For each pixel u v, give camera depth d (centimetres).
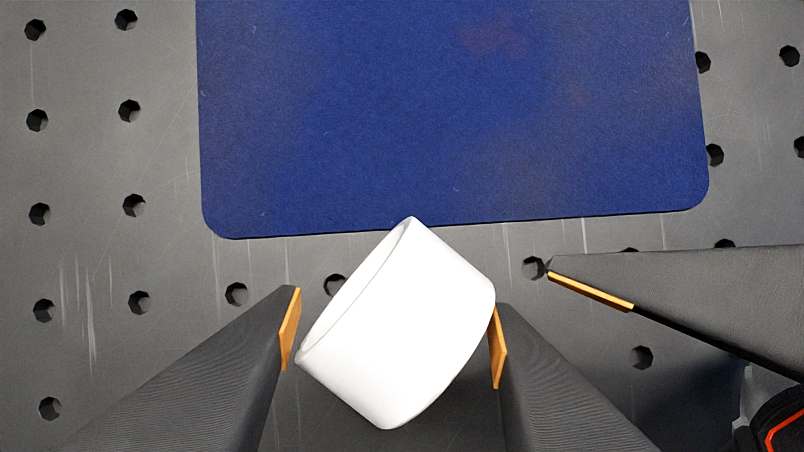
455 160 27.9
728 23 28.7
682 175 27.8
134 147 28.3
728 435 27.2
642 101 28.1
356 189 27.8
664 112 28.1
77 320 27.7
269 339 12.2
